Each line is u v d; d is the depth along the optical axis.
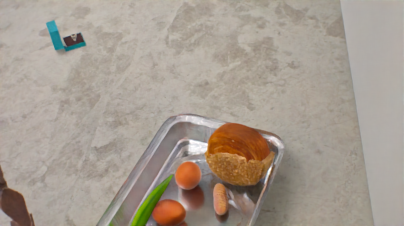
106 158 0.978
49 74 1.181
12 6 1.415
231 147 0.859
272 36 1.207
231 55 1.170
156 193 0.828
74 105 1.096
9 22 1.357
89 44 1.252
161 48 1.213
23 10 1.394
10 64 1.223
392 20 0.707
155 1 1.365
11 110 1.103
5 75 1.194
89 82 1.147
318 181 0.894
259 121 1.011
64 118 1.069
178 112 1.051
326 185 0.886
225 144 0.864
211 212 0.868
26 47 1.267
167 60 1.178
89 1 1.396
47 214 0.896
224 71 1.131
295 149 0.951
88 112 1.076
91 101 1.100
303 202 0.865
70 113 1.079
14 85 1.164
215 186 0.883
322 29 1.209
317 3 1.288
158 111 1.058
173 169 0.943
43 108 1.098
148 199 0.833
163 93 1.097
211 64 1.153
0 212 0.909
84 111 1.079
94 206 0.899
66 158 0.988
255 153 0.839
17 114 1.092
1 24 1.354
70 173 0.959
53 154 0.998
